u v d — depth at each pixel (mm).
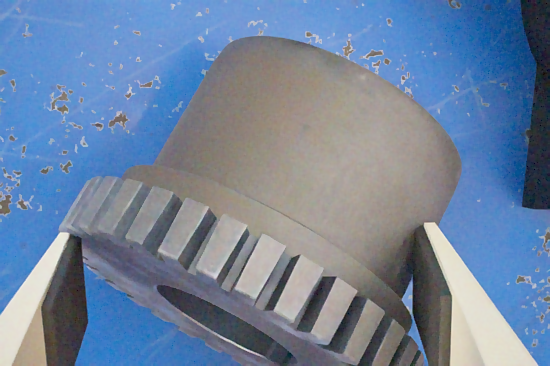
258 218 191
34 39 244
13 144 244
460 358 176
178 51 251
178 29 251
